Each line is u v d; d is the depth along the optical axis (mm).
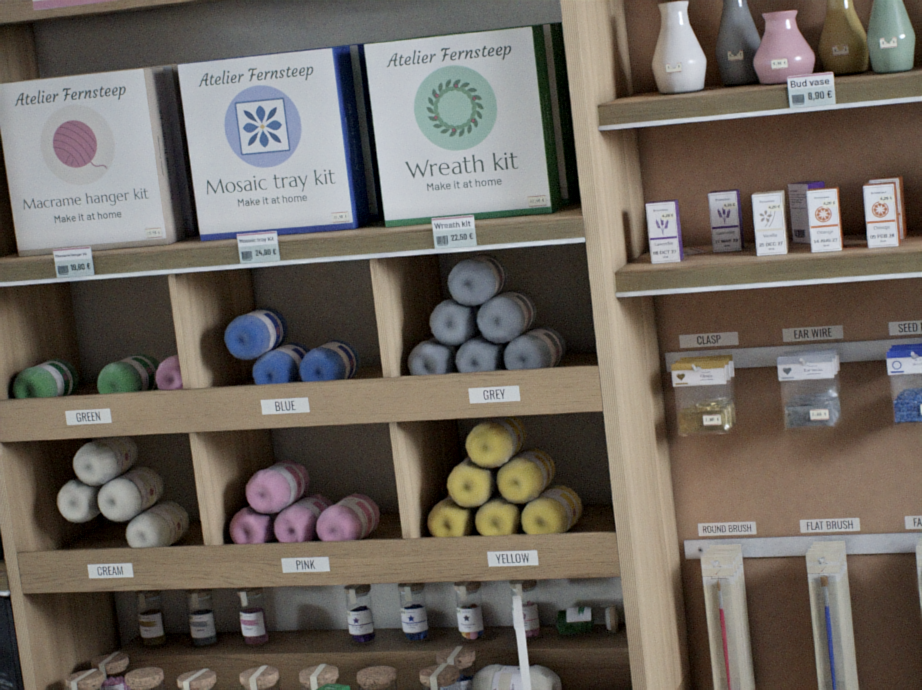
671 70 3021
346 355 3218
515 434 3162
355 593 3388
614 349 3001
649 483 3156
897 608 3238
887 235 2970
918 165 3110
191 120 3187
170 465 3545
